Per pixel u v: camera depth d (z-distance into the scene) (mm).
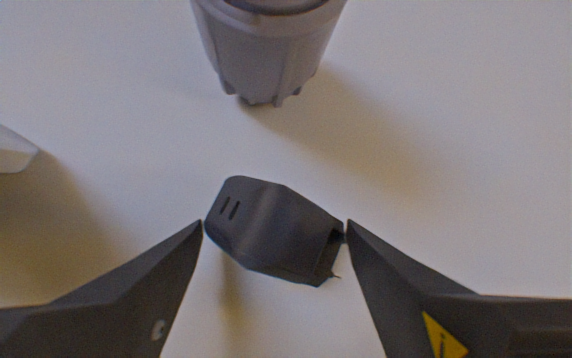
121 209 130
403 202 153
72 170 130
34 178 127
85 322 57
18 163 113
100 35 142
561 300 52
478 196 161
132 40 144
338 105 157
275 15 81
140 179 134
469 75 175
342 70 161
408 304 77
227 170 141
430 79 170
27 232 123
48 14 140
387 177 154
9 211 123
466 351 57
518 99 178
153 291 82
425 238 152
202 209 136
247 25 79
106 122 136
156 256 87
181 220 134
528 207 166
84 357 57
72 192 128
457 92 171
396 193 154
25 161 116
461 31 179
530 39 187
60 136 131
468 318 57
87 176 130
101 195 130
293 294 136
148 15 148
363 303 141
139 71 142
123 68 141
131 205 131
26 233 123
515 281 156
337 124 155
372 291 99
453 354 61
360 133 156
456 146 165
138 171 134
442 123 166
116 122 137
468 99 172
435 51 174
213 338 128
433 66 171
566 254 164
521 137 173
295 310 135
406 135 161
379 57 166
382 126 159
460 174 162
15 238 122
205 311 129
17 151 110
